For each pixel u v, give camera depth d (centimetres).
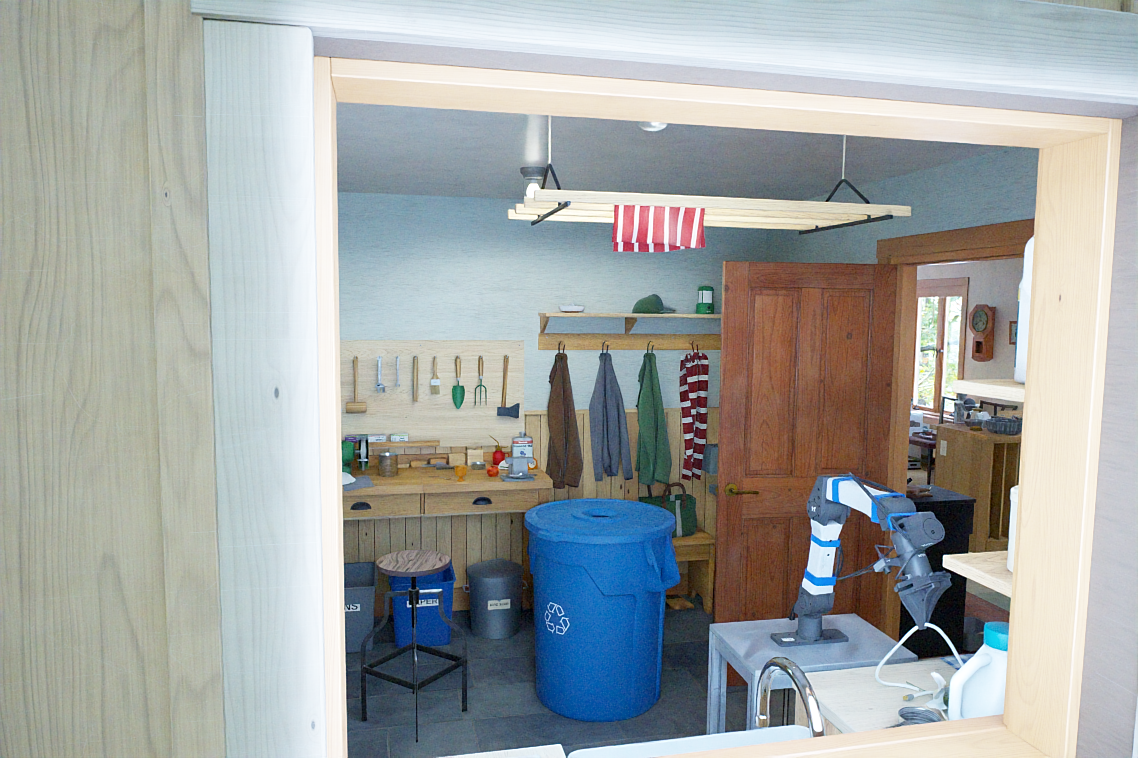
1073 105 98.0
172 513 71.6
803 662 203.9
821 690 182.9
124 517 72.2
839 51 81.3
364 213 455.9
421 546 479.9
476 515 485.4
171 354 70.4
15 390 69.3
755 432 379.7
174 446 71.1
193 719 73.6
